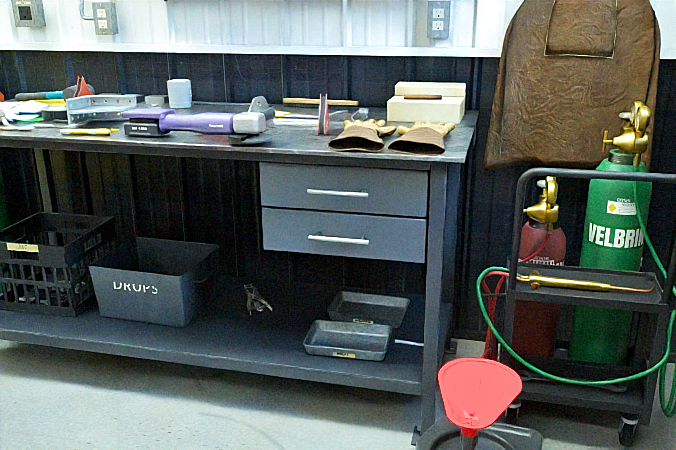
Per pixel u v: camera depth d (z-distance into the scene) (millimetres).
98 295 2320
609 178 1612
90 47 2572
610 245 1992
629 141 1819
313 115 2210
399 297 2391
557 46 2117
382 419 2111
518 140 2283
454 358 2456
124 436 2042
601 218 1987
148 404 2199
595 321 2085
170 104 2359
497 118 2250
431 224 1773
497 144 2292
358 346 2135
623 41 2073
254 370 2073
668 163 2215
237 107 2376
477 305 2551
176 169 2679
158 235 2804
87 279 2408
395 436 2030
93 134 1933
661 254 2309
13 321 2329
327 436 2032
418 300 2457
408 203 1771
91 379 2345
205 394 2250
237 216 2660
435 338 1881
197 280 2269
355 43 2338
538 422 2090
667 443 1990
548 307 2123
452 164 2274
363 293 2425
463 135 1885
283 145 1783
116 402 2212
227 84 2486
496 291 2102
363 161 1762
